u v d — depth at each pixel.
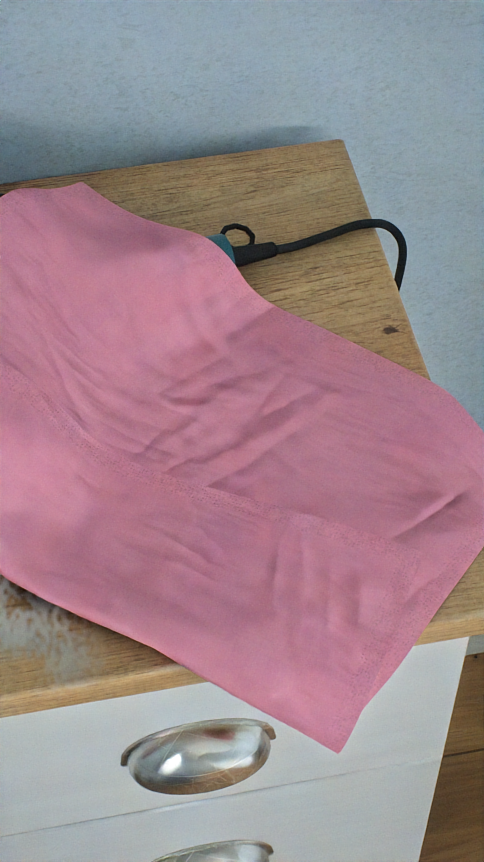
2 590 0.803
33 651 0.778
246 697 0.762
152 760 0.855
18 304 0.857
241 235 0.985
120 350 0.896
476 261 1.223
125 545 0.814
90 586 0.788
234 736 0.858
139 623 0.771
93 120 1.029
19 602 0.798
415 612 0.789
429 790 1.001
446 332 1.288
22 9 0.947
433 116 1.087
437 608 0.791
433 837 1.591
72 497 0.826
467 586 0.802
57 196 0.939
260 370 0.905
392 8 1.003
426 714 0.906
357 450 0.863
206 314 0.925
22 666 0.772
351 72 1.040
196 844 0.998
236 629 0.775
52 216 0.910
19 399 0.820
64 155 1.049
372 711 0.889
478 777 1.636
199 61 1.007
